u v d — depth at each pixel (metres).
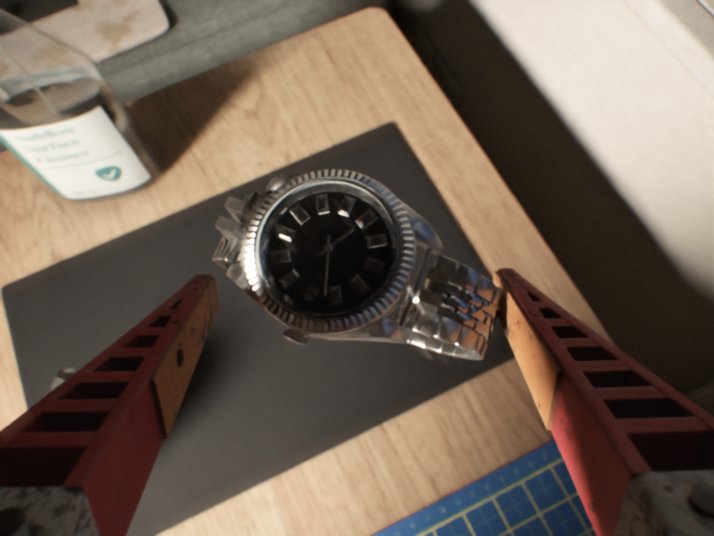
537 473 0.414
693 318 0.594
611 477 0.083
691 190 0.518
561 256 0.813
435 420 0.435
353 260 0.125
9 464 0.085
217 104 0.565
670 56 0.474
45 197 0.531
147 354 0.108
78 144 0.445
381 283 0.122
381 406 0.438
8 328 0.480
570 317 0.120
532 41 0.652
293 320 0.120
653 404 0.094
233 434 0.435
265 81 0.574
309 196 0.130
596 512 0.088
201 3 0.810
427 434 0.431
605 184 0.639
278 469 0.423
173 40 0.799
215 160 0.539
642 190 0.584
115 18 0.790
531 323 0.119
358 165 0.526
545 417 0.109
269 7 0.821
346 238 0.126
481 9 0.726
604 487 0.085
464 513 0.405
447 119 0.546
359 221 0.126
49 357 0.466
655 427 0.086
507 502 0.407
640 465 0.078
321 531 0.407
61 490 0.075
